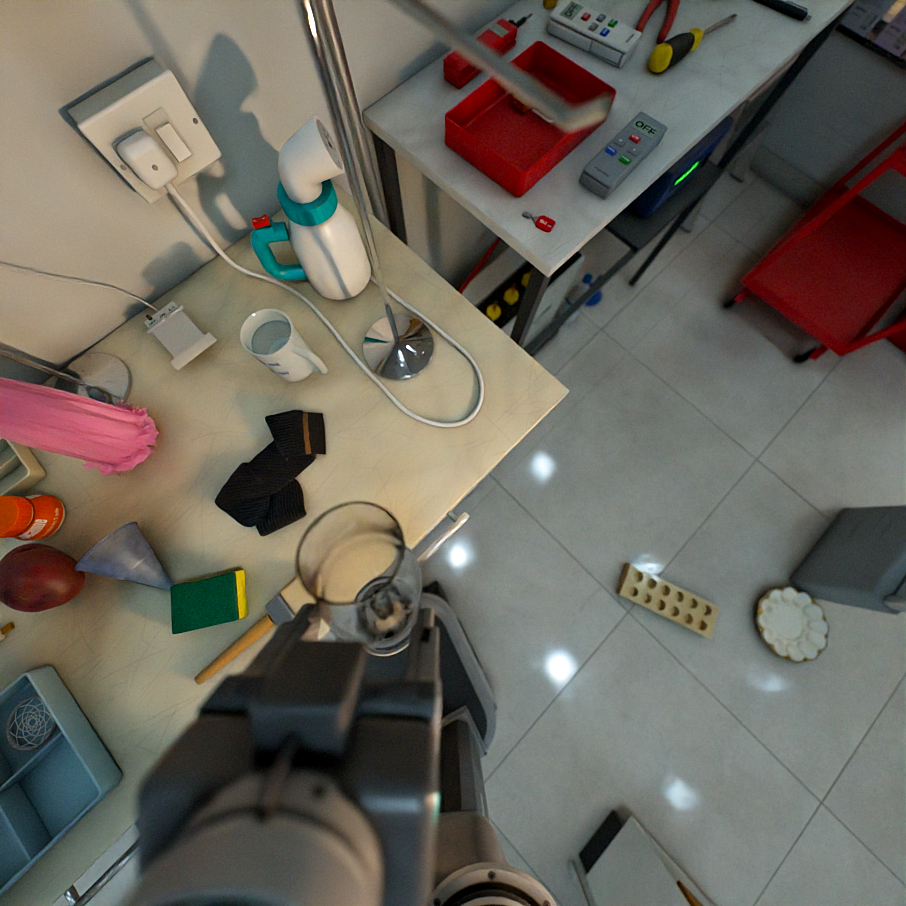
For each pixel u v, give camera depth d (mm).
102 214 427
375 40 503
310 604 229
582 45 584
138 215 453
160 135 383
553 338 1464
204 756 115
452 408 501
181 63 385
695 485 1326
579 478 1332
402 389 507
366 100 554
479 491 1321
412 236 866
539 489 1323
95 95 354
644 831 1015
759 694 1170
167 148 398
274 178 539
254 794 98
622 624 1218
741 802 1103
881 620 1221
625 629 1215
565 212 516
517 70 125
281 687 119
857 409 1394
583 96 551
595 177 504
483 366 515
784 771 1122
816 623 1207
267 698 114
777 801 1104
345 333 527
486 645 1204
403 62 553
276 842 85
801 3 615
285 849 85
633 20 606
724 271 1536
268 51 429
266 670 169
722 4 615
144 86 354
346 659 134
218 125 445
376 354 510
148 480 478
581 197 522
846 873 1063
